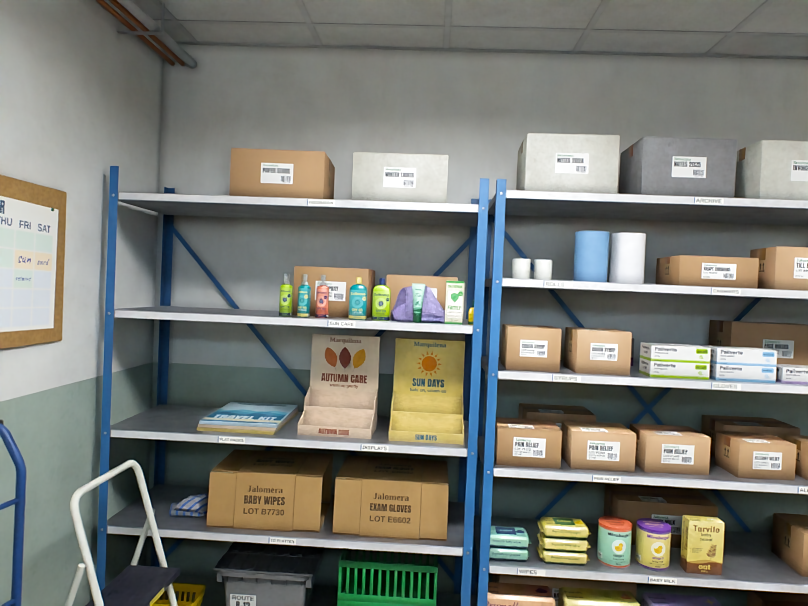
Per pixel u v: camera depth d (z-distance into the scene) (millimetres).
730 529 2711
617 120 2706
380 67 2754
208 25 2584
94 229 2296
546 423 2395
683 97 2691
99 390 2378
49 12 1979
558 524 2299
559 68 2715
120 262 2497
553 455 2276
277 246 2791
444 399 2489
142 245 2679
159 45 2554
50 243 2017
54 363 2086
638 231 2710
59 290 2078
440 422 2401
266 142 2785
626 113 2704
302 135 2777
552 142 2284
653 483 2218
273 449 2807
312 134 2774
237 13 2456
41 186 1959
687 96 2690
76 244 2184
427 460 2640
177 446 2829
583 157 2277
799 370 2226
